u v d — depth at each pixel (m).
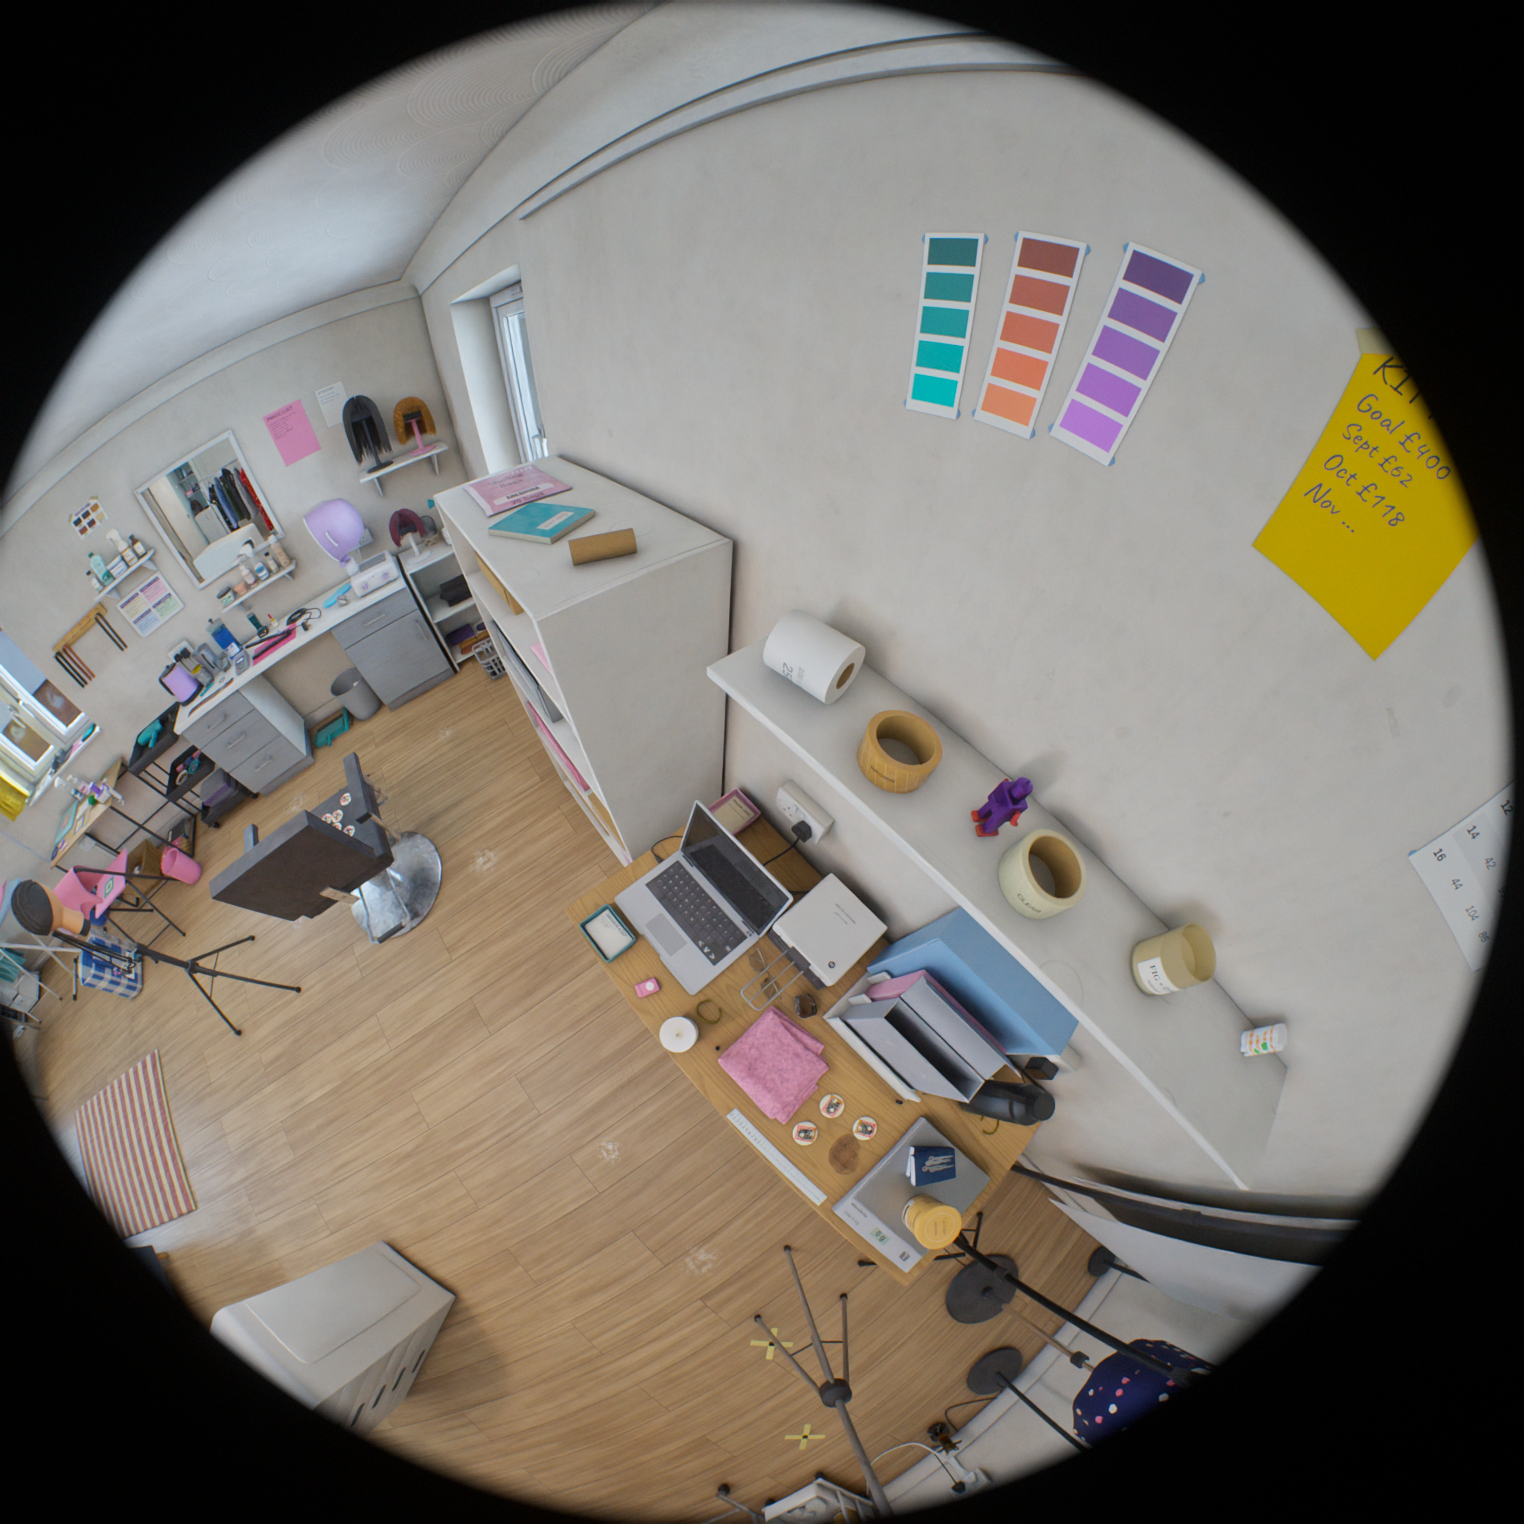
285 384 0.990
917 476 0.398
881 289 0.278
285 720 1.882
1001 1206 1.036
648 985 0.937
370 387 1.306
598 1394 0.551
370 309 1.016
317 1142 0.970
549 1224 0.997
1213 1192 0.375
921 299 0.261
